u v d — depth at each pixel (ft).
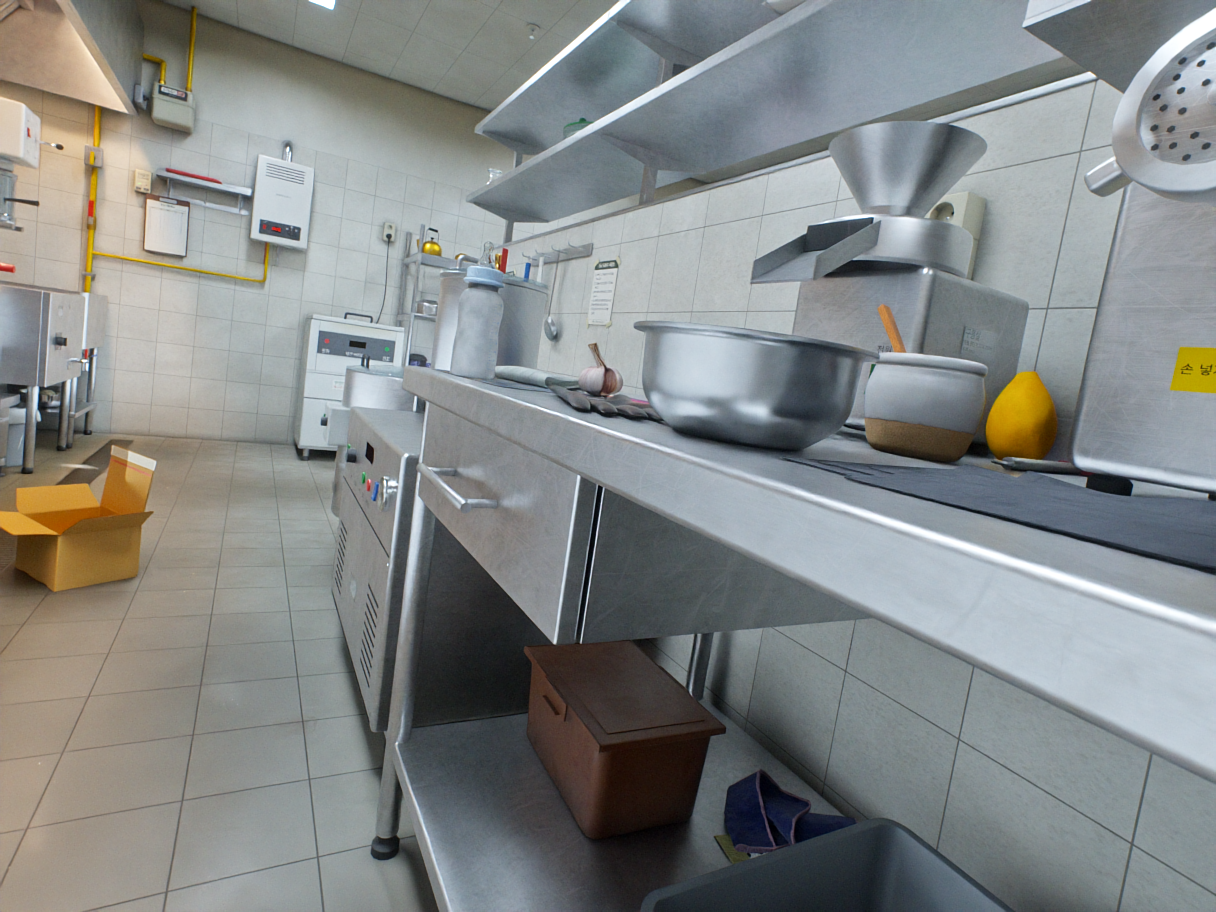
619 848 2.885
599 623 1.795
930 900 2.389
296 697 4.845
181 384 13.718
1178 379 1.458
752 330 1.313
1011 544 0.716
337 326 13.203
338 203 14.596
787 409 1.367
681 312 5.203
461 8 11.209
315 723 4.561
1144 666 0.553
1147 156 1.127
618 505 1.766
